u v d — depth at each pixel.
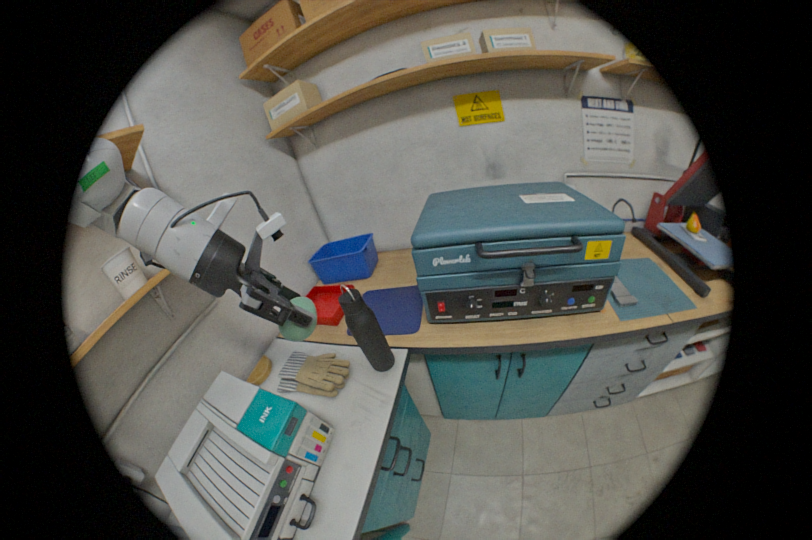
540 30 0.372
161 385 0.357
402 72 0.513
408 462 0.561
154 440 0.278
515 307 0.550
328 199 1.098
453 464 0.932
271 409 0.350
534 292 0.506
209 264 0.176
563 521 0.464
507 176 0.820
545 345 0.506
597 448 0.672
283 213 0.919
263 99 0.703
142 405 0.284
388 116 0.777
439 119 0.744
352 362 0.636
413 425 0.758
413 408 0.771
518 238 0.443
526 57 0.393
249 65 0.499
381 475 0.462
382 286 0.936
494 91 0.605
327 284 1.087
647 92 0.326
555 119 0.597
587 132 0.571
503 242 0.459
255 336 0.739
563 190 0.554
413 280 0.911
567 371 0.631
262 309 0.203
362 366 0.615
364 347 0.509
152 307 0.373
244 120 0.636
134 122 0.238
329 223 1.191
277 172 0.865
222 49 0.410
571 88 0.469
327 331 0.786
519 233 0.433
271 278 0.282
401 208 1.046
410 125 0.787
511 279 0.504
